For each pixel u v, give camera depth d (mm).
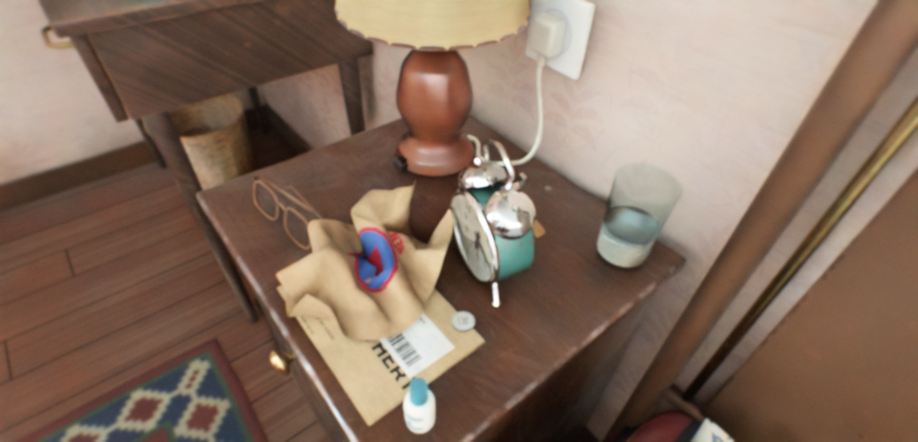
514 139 723
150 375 1051
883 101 360
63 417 976
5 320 1140
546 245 543
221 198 576
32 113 1331
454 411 397
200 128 1488
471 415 395
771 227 394
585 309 479
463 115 579
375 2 439
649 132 532
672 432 516
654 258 535
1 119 1296
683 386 667
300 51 831
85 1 646
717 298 465
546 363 433
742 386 500
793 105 408
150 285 1234
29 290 1206
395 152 649
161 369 1062
